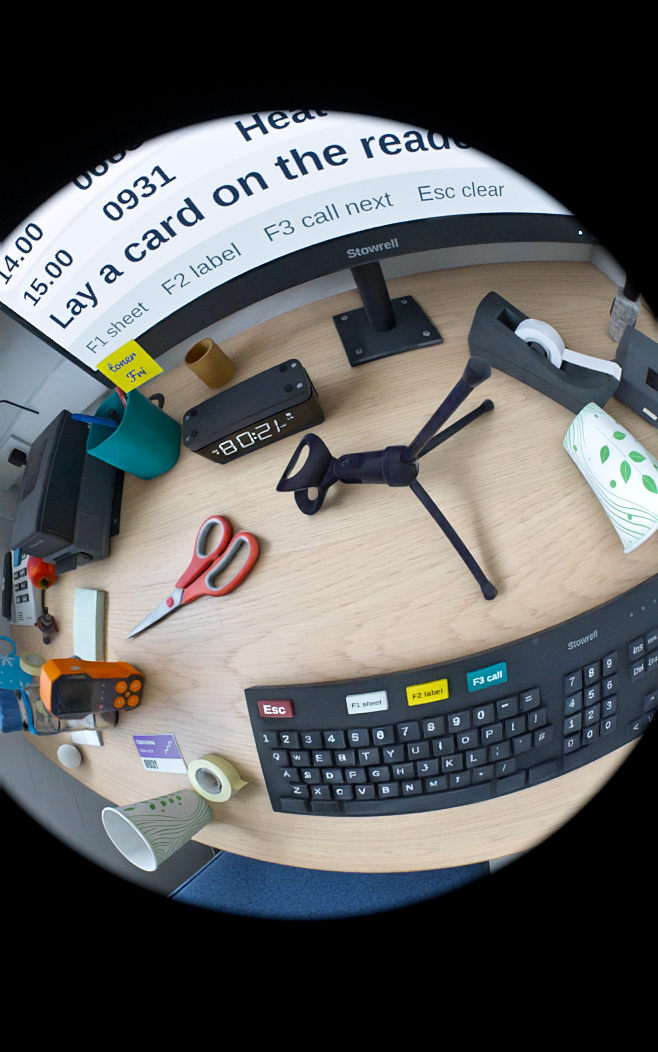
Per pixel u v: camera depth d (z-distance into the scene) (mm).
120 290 163
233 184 108
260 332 400
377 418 291
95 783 293
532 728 145
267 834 200
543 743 137
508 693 167
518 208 106
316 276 191
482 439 246
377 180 110
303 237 156
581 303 224
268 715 224
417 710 190
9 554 492
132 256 139
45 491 296
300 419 293
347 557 265
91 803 482
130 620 339
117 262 139
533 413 231
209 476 349
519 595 201
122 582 361
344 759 192
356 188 117
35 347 313
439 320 298
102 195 85
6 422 423
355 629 245
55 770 452
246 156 89
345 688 214
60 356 353
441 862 132
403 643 227
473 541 228
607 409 195
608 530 176
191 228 133
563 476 207
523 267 272
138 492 394
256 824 208
